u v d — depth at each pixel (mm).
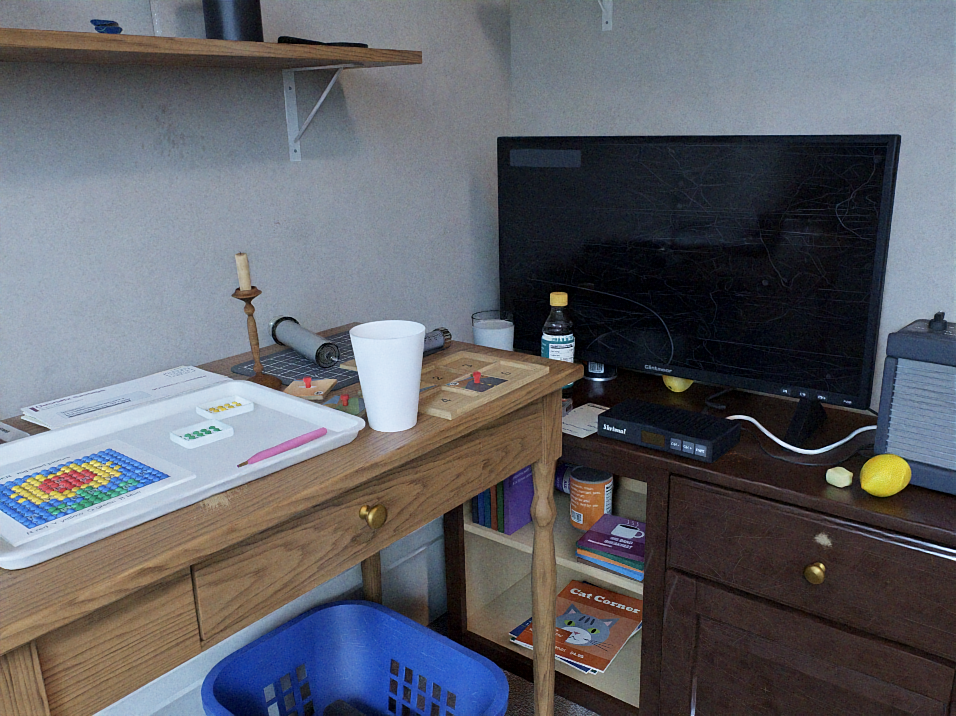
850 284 1308
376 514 943
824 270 1327
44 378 1142
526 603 1884
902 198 1406
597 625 1766
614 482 1883
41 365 1136
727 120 1559
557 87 1767
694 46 1565
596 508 1657
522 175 1632
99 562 723
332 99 1455
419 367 994
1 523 781
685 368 1519
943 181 1363
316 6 1397
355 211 1538
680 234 1461
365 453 941
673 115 1622
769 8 1466
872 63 1386
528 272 1679
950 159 1349
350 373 1225
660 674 1473
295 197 1426
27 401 1129
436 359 1293
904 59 1356
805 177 1310
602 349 1616
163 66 1204
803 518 1216
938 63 1328
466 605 1777
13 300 1094
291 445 941
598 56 1691
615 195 1520
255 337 1157
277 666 1442
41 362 1135
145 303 1241
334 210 1498
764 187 1353
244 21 1140
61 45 890
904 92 1367
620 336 1585
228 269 1344
